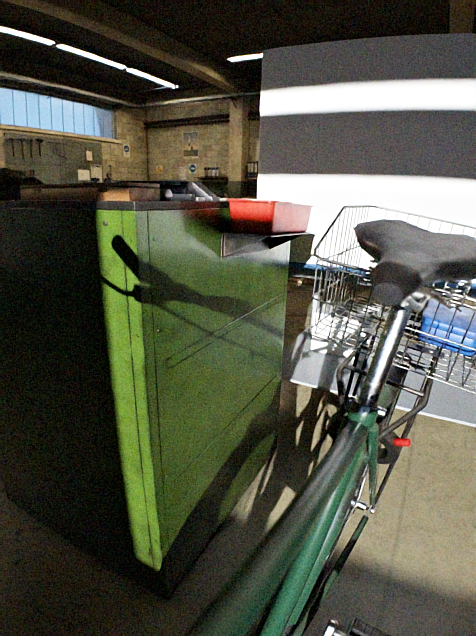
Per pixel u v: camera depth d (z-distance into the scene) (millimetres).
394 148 1179
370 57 1129
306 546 472
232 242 854
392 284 297
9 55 5441
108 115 7796
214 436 1002
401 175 1193
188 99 7476
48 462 970
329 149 1274
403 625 851
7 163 5941
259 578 212
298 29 4810
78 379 795
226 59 5891
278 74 1277
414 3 3787
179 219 708
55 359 814
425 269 330
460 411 1433
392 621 864
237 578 211
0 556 986
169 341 745
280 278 1251
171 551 892
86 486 913
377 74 1136
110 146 7912
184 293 764
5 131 5801
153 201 636
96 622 839
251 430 1248
